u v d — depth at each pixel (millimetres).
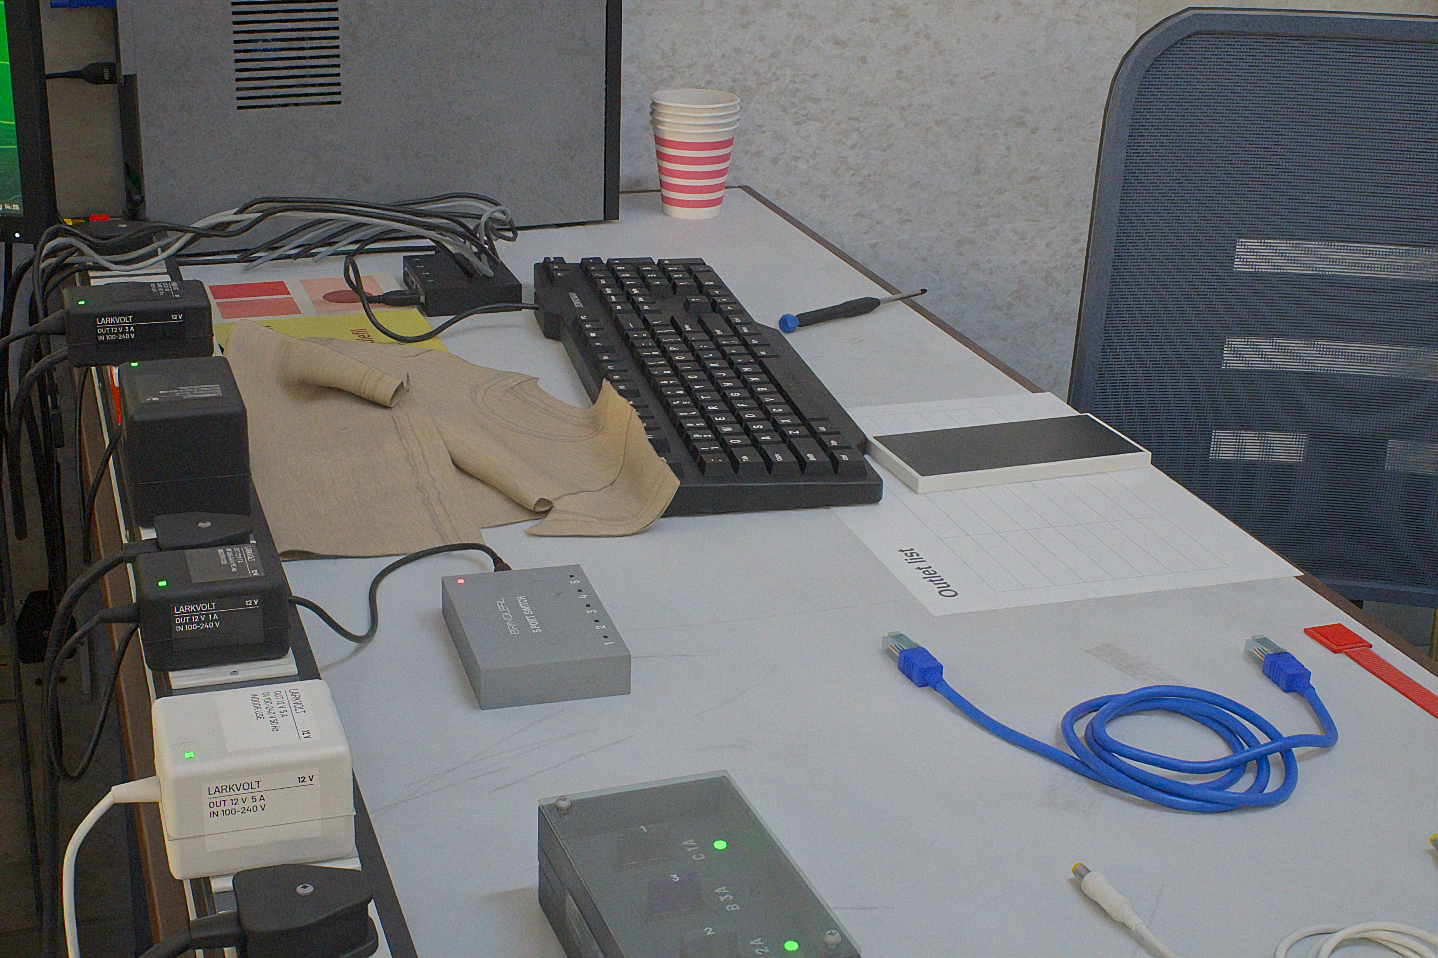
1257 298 1574
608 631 945
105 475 1158
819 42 1851
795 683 946
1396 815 853
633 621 1002
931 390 1341
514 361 1369
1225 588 1062
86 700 1807
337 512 1106
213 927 644
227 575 841
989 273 1991
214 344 1140
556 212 1686
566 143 1669
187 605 829
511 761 871
